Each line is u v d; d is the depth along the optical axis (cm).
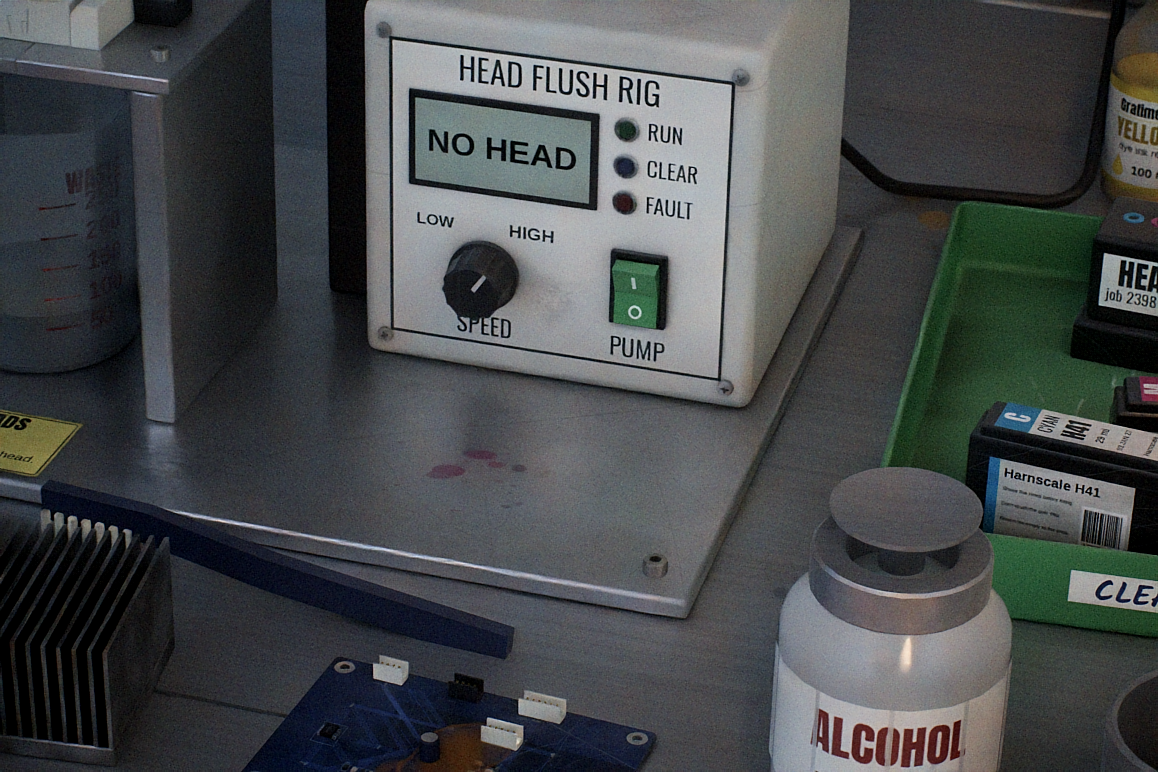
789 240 113.0
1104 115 129.2
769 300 110.6
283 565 97.8
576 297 109.6
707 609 99.4
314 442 106.9
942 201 128.8
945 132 135.5
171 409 107.3
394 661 94.6
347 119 114.1
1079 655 97.5
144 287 105.4
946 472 107.2
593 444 107.4
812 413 111.7
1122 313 114.0
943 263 116.1
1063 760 92.2
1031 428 98.3
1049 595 98.4
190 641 96.6
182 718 92.7
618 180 107.1
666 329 109.2
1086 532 98.5
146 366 106.8
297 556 101.5
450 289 108.8
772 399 110.9
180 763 90.6
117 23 104.6
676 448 107.4
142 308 105.8
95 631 90.4
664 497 104.3
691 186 106.4
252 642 96.7
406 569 100.7
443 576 100.4
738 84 104.1
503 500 103.7
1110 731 80.6
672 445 107.6
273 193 114.3
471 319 109.2
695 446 107.6
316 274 118.9
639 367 110.1
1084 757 92.3
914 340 117.2
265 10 110.6
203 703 93.5
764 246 108.1
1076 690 95.7
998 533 99.8
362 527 101.8
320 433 107.5
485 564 100.0
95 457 105.4
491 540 101.4
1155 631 98.2
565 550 100.9
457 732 92.1
